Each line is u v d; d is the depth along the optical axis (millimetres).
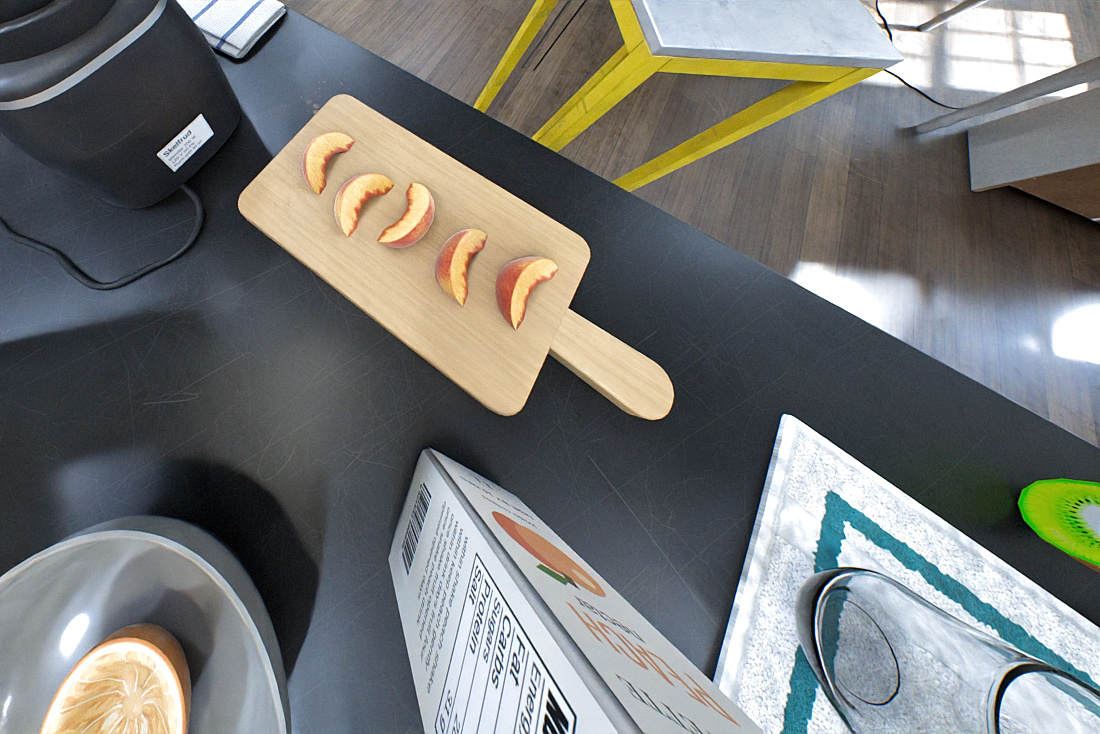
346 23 1690
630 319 278
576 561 156
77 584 198
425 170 310
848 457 239
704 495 233
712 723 85
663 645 115
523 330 257
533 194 322
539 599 106
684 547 222
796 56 411
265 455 239
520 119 1471
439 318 260
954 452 244
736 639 203
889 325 1151
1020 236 1284
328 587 212
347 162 313
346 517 226
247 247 298
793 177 1374
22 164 328
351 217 283
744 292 288
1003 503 233
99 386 254
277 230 286
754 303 284
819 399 257
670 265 296
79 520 224
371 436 244
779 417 252
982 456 244
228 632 195
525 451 242
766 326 277
